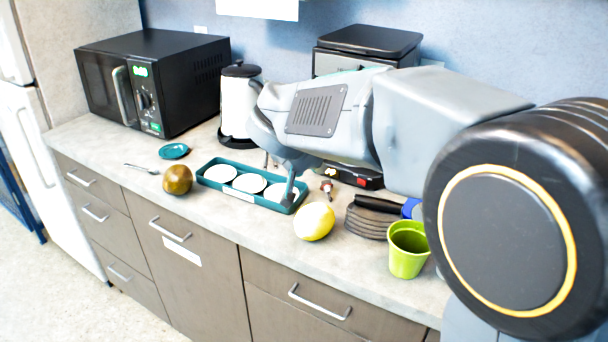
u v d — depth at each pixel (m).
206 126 1.160
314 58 0.773
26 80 1.039
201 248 0.894
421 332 0.633
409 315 0.602
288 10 0.858
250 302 0.904
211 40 1.117
